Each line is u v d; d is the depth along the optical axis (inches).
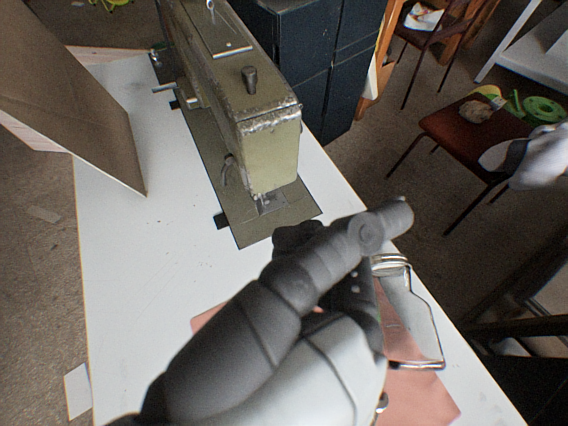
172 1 15.07
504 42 66.19
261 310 2.80
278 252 5.79
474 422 13.24
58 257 48.12
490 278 46.95
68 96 15.92
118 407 13.40
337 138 64.56
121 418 2.53
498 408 13.55
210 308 15.92
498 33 91.78
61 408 36.78
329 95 48.81
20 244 49.35
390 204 3.96
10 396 37.42
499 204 55.09
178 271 17.07
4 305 43.74
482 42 88.56
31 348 40.54
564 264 36.46
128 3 100.60
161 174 21.15
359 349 2.81
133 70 28.42
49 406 36.88
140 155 22.17
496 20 96.66
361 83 53.35
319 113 50.87
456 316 43.59
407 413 13.37
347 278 3.78
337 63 44.12
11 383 38.21
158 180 20.84
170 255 17.63
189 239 18.25
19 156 60.50
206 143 22.96
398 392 13.82
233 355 2.50
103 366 14.32
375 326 3.10
